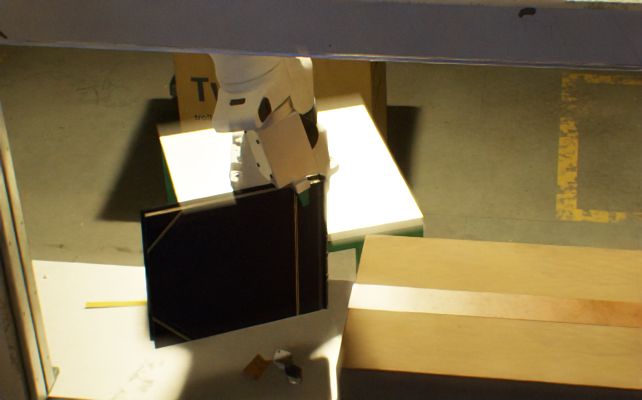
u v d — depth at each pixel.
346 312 2.066
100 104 4.116
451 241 1.862
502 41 1.468
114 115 4.061
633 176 3.705
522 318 1.724
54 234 3.583
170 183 2.551
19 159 3.883
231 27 1.507
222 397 1.924
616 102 4.019
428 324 1.722
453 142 3.875
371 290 1.781
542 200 3.629
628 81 4.113
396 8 1.465
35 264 2.192
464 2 1.452
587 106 4.007
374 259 1.835
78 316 2.081
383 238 1.873
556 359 1.661
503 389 1.644
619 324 1.709
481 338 1.697
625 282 1.776
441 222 3.565
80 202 3.698
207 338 2.029
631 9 1.427
